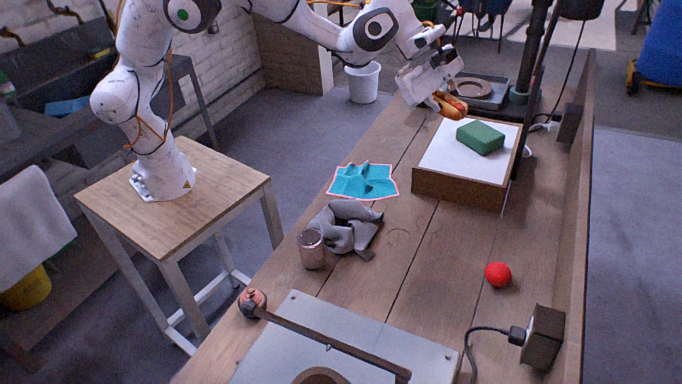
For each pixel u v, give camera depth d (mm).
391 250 1071
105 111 979
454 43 4247
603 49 3988
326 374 693
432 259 1039
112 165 2578
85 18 2224
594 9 1252
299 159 2893
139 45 946
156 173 1191
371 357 634
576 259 801
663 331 1756
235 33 3301
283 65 3594
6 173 1502
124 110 992
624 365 1657
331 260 1057
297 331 680
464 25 4725
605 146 2788
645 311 1833
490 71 3773
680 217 2251
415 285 982
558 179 1245
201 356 877
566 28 4462
